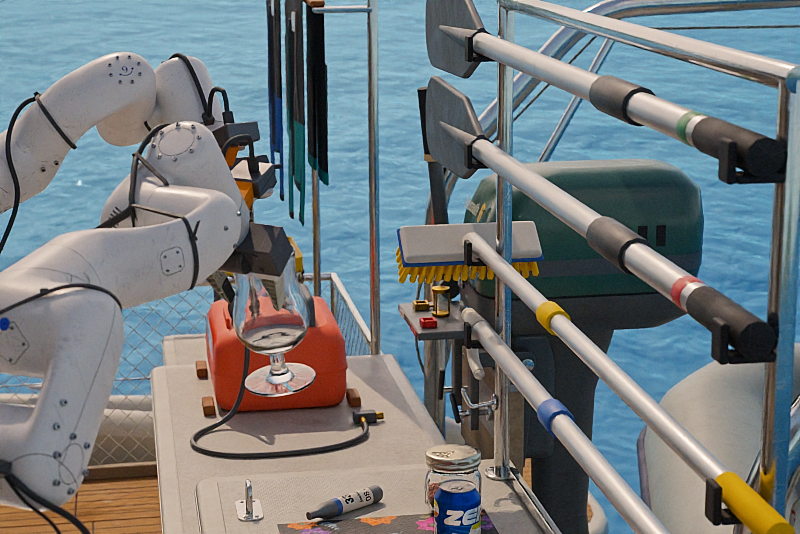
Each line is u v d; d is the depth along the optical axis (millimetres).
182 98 1961
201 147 1631
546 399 2093
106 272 1473
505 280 2252
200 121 1949
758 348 1386
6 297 1370
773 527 1349
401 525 2322
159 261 1506
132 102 1905
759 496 1411
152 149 1643
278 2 4227
